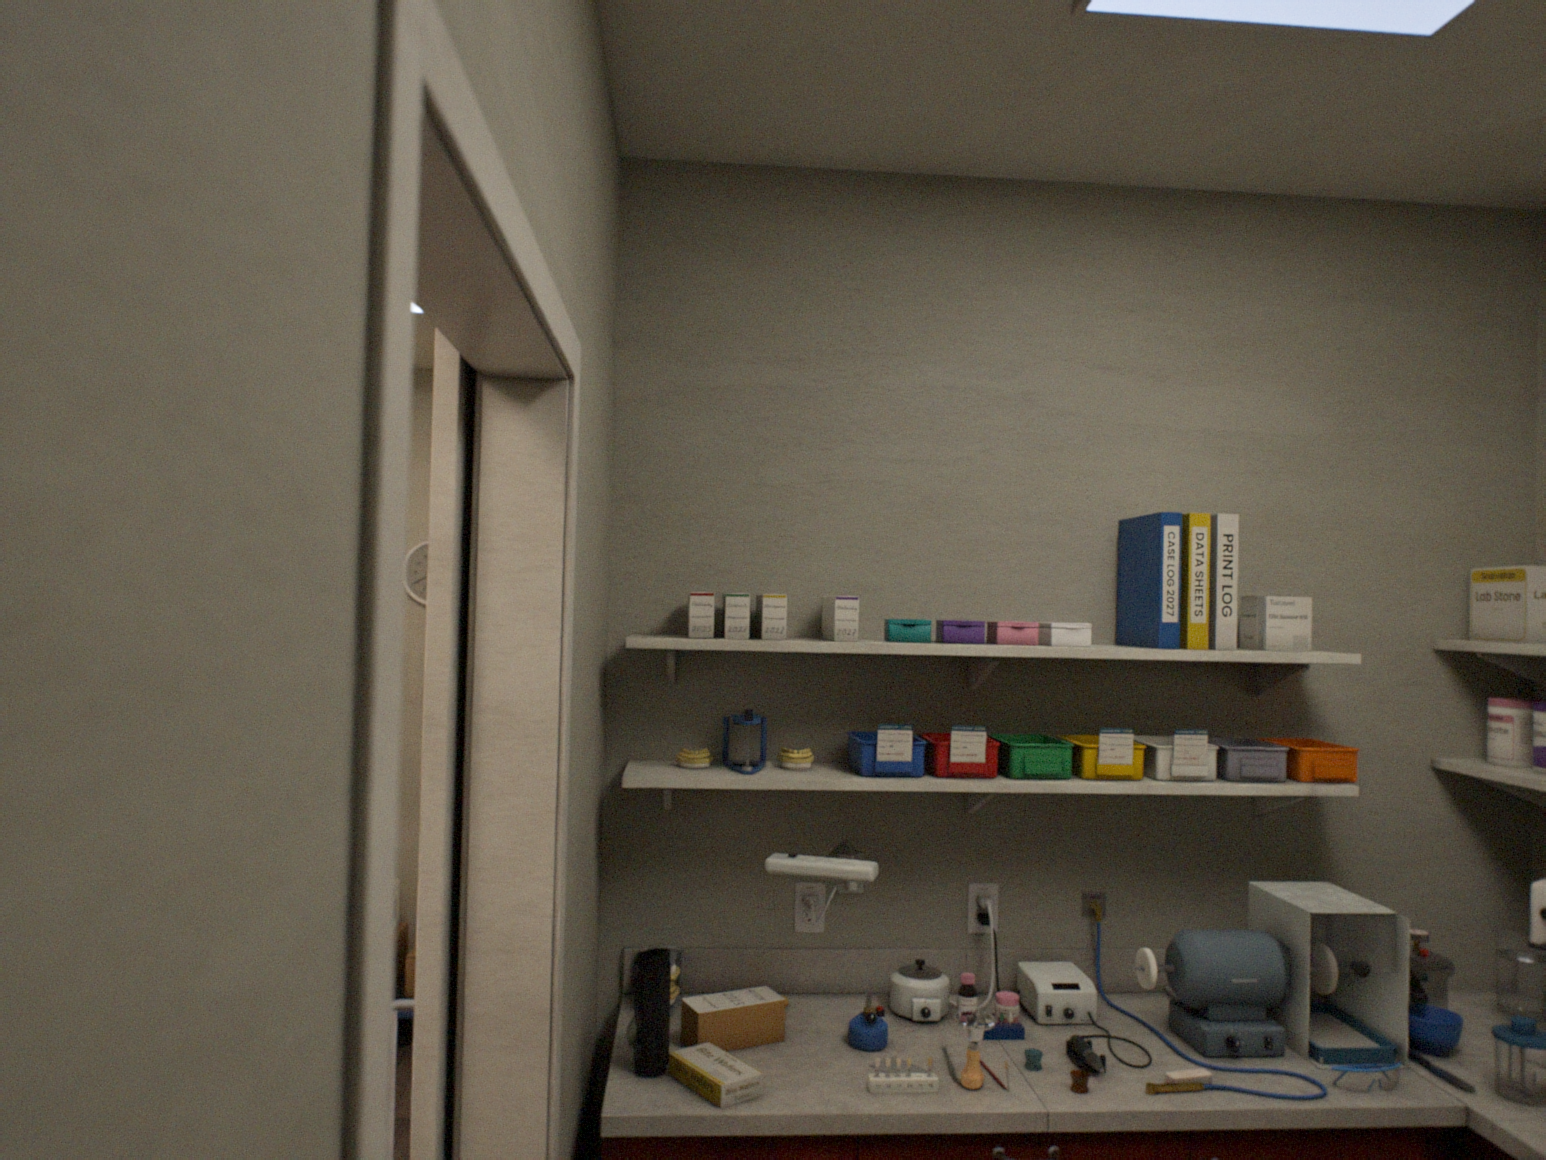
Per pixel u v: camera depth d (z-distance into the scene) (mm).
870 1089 1973
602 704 2381
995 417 2549
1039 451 2555
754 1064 2086
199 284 410
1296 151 2368
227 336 436
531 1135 1559
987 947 2525
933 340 2541
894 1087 1976
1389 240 2628
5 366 296
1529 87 2054
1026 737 2493
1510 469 2641
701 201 2507
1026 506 2550
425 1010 1515
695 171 2507
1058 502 2556
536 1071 1562
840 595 2514
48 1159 326
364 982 614
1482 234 2646
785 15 1878
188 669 410
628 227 2494
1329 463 2607
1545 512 2613
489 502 1571
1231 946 2209
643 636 2304
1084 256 2571
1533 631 2378
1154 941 2555
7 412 298
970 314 2549
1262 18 1816
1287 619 2418
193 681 415
